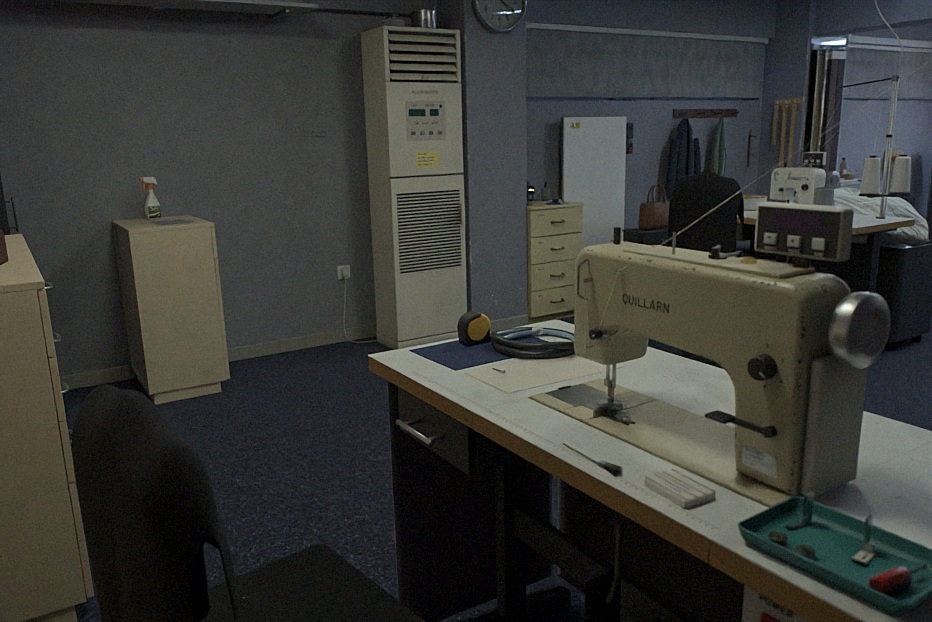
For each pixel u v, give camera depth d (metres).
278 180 4.433
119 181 3.984
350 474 2.926
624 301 1.206
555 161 5.483
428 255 4.563
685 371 1.538
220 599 1.338
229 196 4.300
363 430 3.363
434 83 4.372
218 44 4.118
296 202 4.515
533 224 4.965
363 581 1.381
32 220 3.806
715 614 1.676
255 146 4.325
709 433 1.212
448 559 1.965
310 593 1.349
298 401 3.758
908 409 3.436
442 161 4.495
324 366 4.325
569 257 5.181
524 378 1.520
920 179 8.131
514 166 4.818
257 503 2.713
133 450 0.971
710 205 3.727
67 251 3.916
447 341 1.811
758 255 5.333
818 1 6.074
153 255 3.623
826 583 0.814
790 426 0.979
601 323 1.261
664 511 0.976
